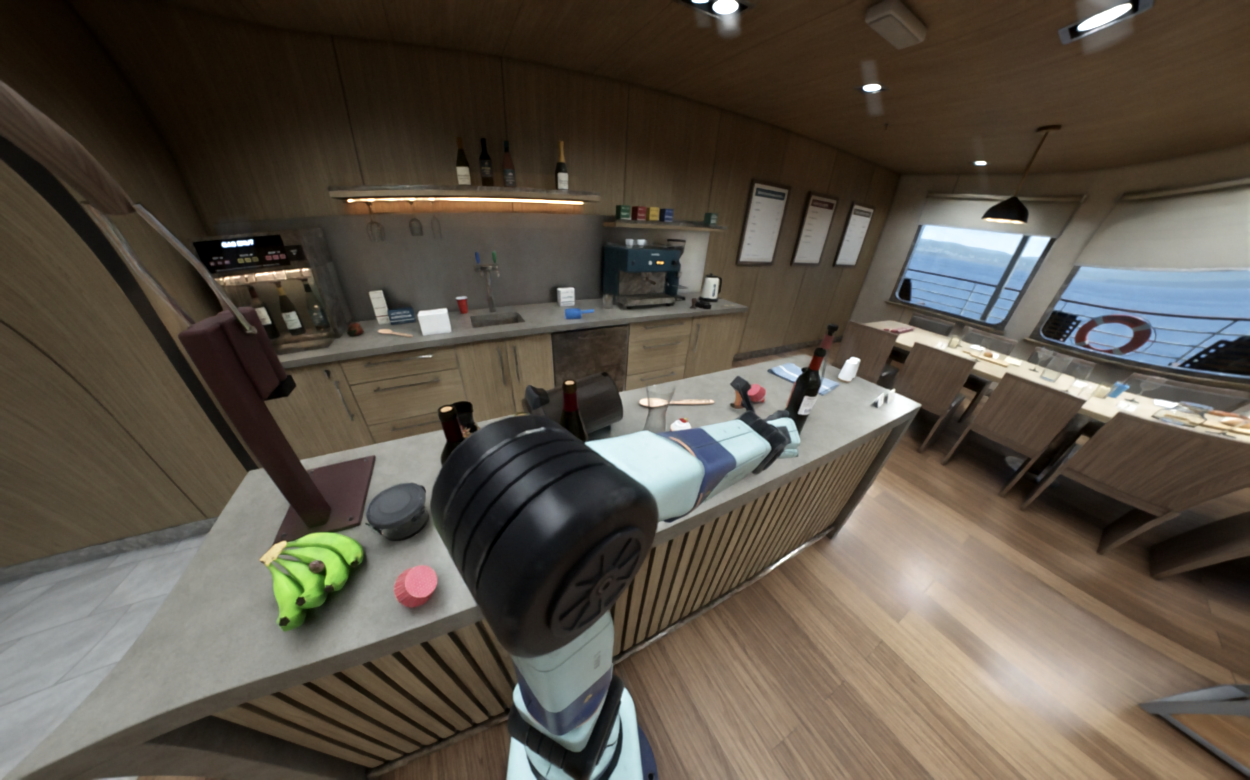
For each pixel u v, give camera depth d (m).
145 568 1.284
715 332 2.658
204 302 1.366
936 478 2.123
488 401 2.041
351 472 0.770
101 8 1.014
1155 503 1.320
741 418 0.441
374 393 1.694
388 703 0.625
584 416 0.844
